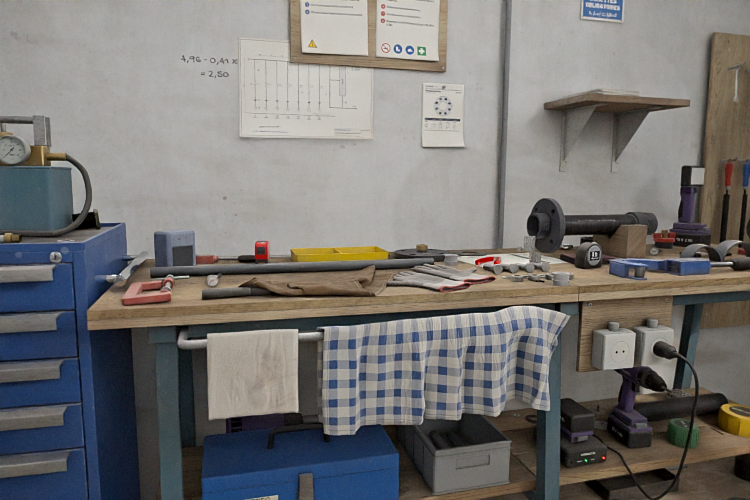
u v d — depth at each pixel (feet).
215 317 3.317
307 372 5.909
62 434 3.478
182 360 4.918
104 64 5.017
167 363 3.549
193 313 3.279
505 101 6.015
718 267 4.842
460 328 3.508
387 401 3.468
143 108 5.152
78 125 5.025
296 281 4.020
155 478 5.623
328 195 5.724
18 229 3.989
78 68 4.965
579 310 4.188
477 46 5.946
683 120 6.780
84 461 3.536
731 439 5.263
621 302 4.238
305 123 5.565
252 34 5.324
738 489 6.300
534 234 5.366
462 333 3.508
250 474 3.903
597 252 4.727
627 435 5.076
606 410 5.929
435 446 5.075
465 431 5.228
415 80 5.812
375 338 3.377
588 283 4.058
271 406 3.251
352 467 4.105
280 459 4.095
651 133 6.678
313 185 5.669
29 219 4.000
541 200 5.351
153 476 5.615
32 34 4.834
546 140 6.311
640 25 6.448
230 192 5.460
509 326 3.590
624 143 6.412
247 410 3.217
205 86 5.272
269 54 5.387
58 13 4.866
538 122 6.255
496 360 3.538
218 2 5.206
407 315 3.824
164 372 3.546
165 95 5.188
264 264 4.340
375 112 5.743
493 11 5.943
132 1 5.011
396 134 5.833
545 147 6.319
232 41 5.284
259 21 5.325
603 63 6.381
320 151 5.643
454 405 3.514
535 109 6.224
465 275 4.230
